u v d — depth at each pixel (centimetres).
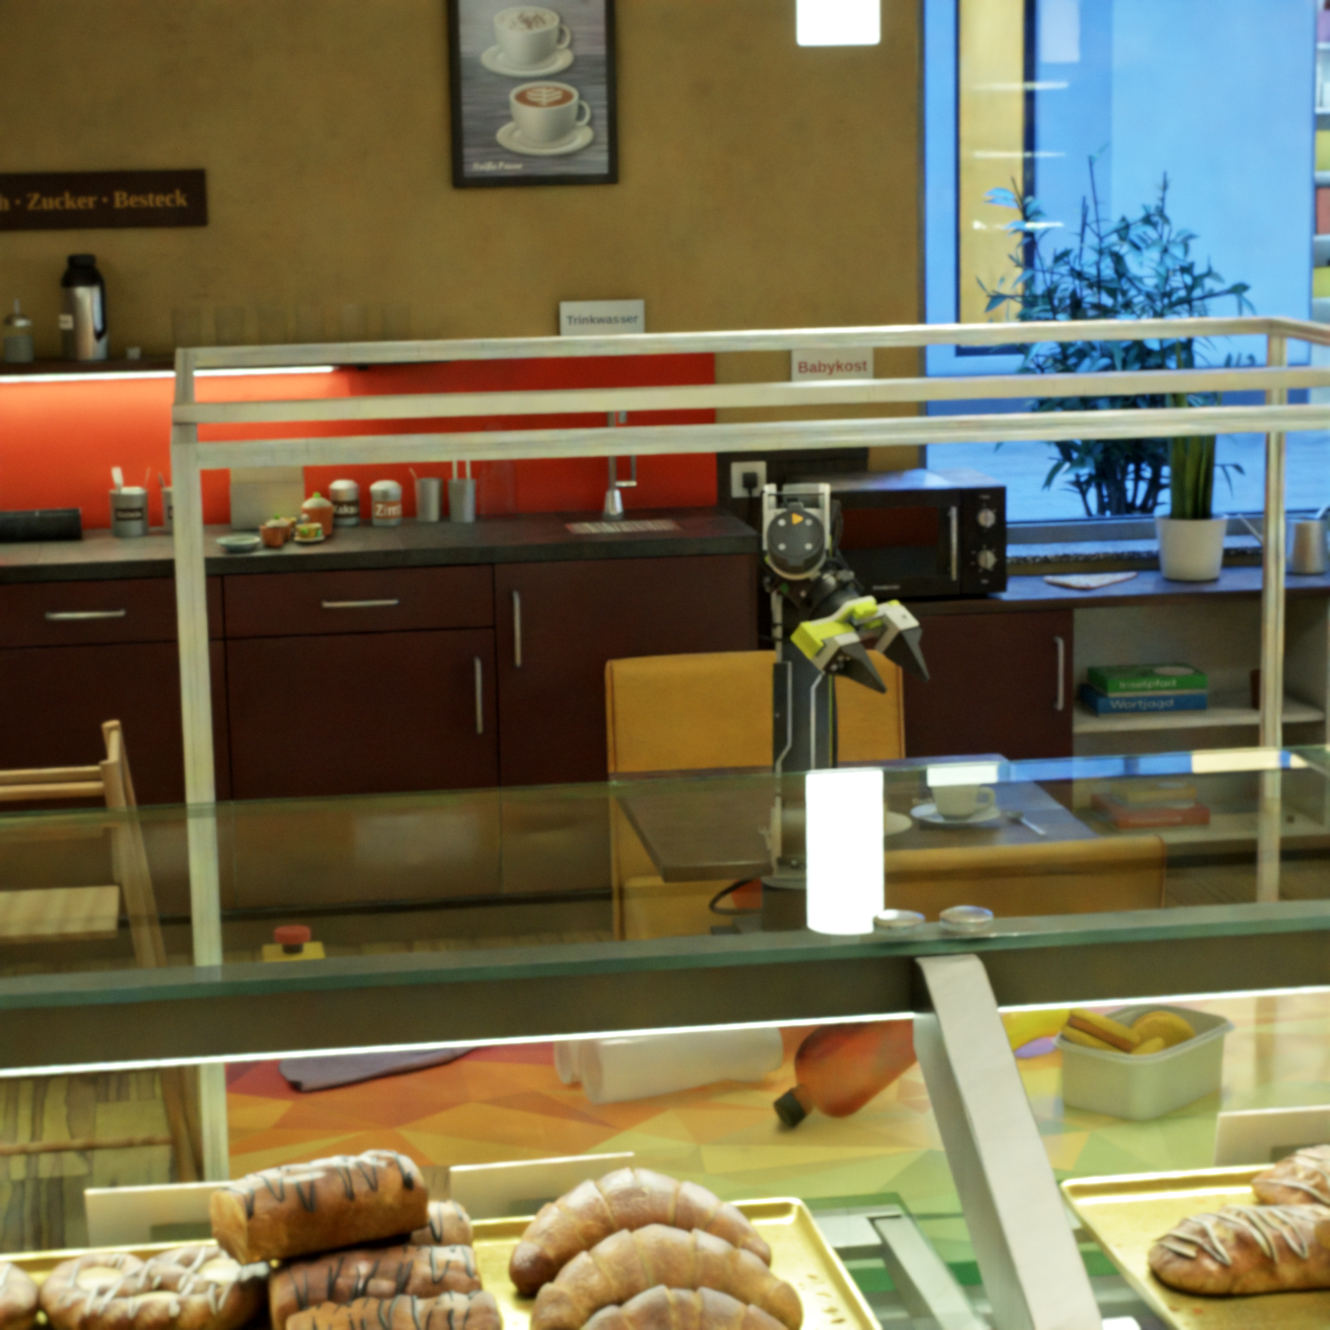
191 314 744.2
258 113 738.3
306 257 745.9
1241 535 810.3
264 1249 178.7
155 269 741.0
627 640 718.4
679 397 274.6
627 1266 177.3
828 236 764.3
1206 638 796.1
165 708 704.9
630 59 749.4
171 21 731.6
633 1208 186.4
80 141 733.2
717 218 759.3
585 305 756.6
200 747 257.8
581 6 743.3
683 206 757.6
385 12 738.7
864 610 340.1
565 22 743.4
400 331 752.5
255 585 703.1
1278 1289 183.4
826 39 496.6
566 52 744.7
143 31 731.0
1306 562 776.6
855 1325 179.5
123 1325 177.1
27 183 731.8
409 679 712.2
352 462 255.3
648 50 749.7
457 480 753.0
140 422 745.7
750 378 767.6
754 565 721.8
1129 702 768.7
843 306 767.9
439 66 742.8
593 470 764.5
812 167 760.7
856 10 495.9
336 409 270.5
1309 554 776.3
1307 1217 186.8
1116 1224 195.0
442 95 744.1
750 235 761.3
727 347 358.6
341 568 705.2
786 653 366.5
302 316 748.3
